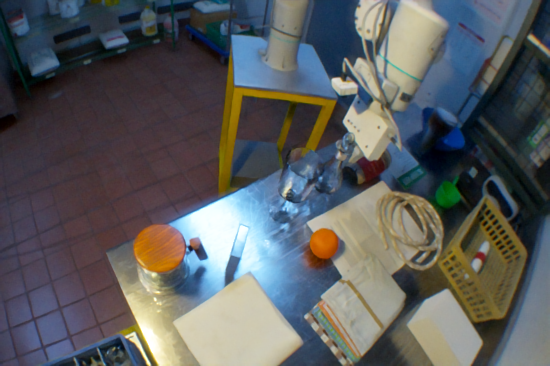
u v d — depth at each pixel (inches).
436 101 52.98
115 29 101.30
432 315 15.33
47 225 65.59
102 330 52.01
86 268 59.42
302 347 18.26
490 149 24.95
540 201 18.48
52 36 97.54
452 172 26.63
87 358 39.66
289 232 23.62
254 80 38.45
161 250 18.12
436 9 41.00
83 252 61.52
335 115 84.58
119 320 53.13
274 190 26.09
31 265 59.90
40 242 63.17
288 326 18.89
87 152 78.19
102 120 85.43
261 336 18.84
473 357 12.59
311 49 44.57
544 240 15.62
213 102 88.23
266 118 83.67
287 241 23.16
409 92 14.84
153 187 70.63
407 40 12.82
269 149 63.09
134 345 43.15
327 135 79.32
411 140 29.71
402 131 30.62
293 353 18.09
